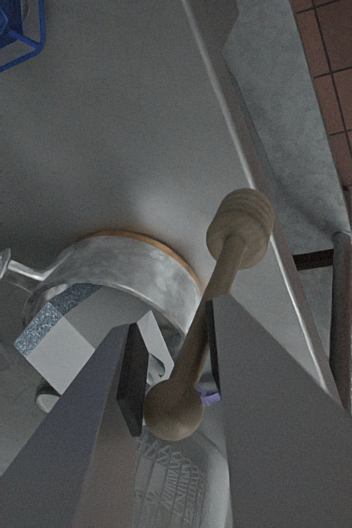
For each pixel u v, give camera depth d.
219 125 0.436
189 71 0.414
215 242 0.182
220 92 0.420
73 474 0.082
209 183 0.473
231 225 0.178
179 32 0.397
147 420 0.111
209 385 0.649
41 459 0.089
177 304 0.486
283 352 0.096
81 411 0.100
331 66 1.266
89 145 0.477
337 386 0.968
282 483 0.066
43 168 0.504
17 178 0.519
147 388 0.569
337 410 0.076
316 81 1.296
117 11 0.397
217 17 0.469
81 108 0.456
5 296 0.635
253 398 0.086
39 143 0.488
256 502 0.064
